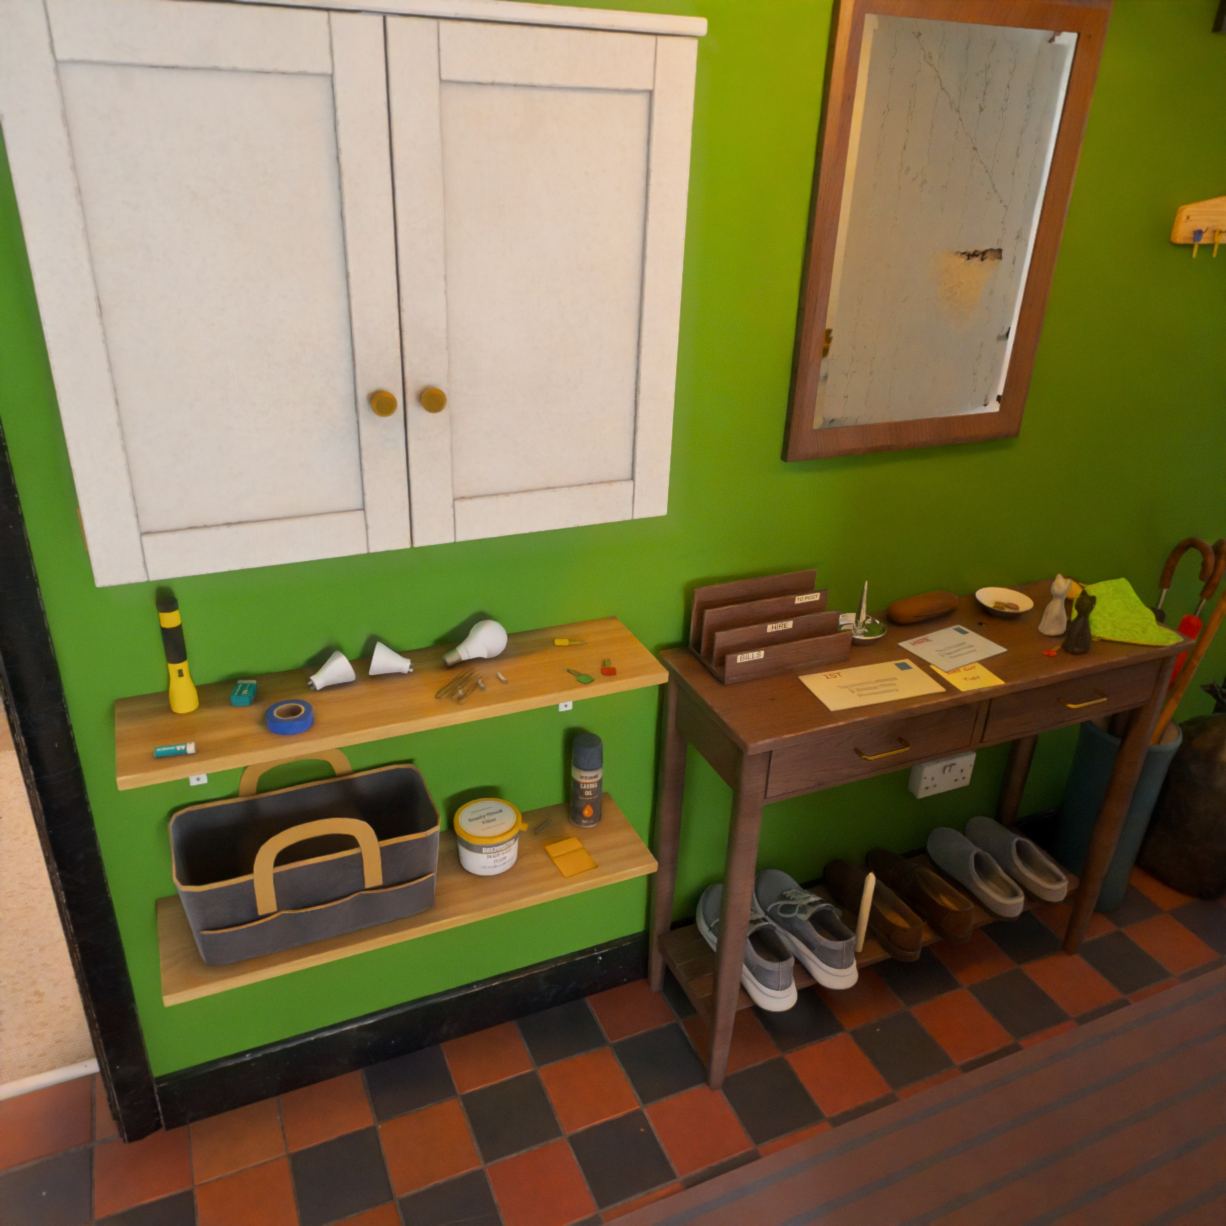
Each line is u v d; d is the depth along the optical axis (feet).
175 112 3.385
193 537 3.965
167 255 3.549
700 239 5.038
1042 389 6.411
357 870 4.977
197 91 3.385
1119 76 5.659
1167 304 6.551
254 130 3.500
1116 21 5.501
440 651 5.323
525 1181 5.756
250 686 4.828
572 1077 6.377
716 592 5.815
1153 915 7.910
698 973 6.454
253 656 4.987
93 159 3.346
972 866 7.150
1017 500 6.738
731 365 5.410
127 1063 5.624
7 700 4.591
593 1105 6.207
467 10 3.576
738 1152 5.970
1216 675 8.620
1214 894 8.021
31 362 4.076
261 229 3.636
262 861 4.704
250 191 3.572
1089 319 6.327
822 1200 5.717
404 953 6.189
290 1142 5.906
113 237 3.461
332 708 4.794
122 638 4.687
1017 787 7.739
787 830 7.175
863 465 6.070
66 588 4.493
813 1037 6.730
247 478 3.981
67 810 4.872
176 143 3.422
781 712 5.366
